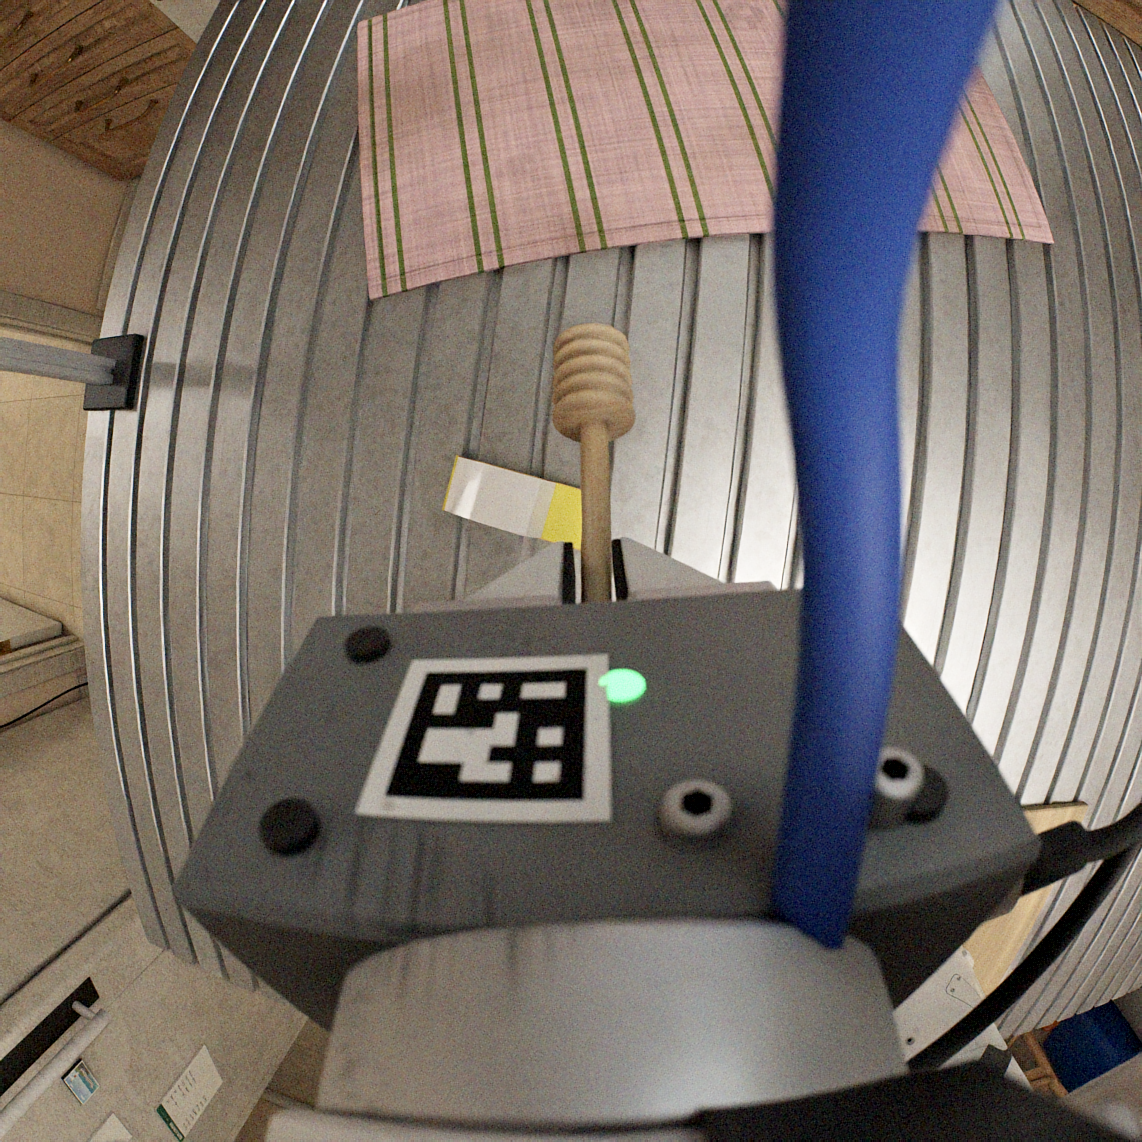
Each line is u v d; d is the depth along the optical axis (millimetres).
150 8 453
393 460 349
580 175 313
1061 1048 1088
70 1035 396
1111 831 51
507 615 78
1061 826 54
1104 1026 967
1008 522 322
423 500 350
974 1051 207
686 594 95
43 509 1272
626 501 340
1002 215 285
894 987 50
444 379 341
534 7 296
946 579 327
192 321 359
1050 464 316
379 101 315
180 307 350
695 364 327
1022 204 281
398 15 303
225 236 341
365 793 52
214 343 351
